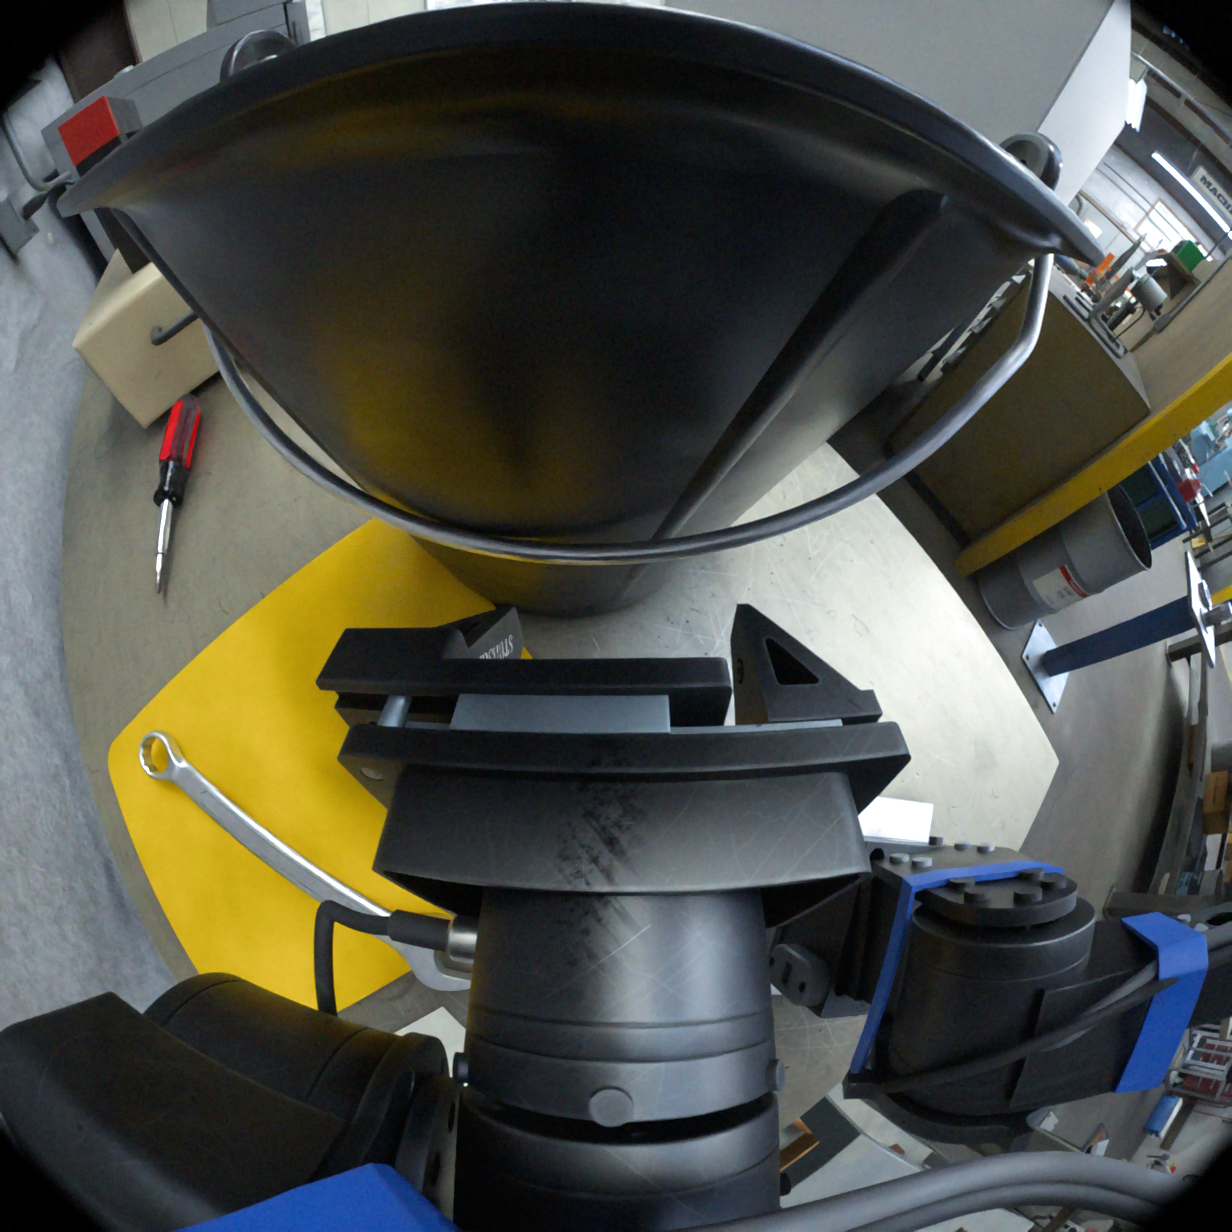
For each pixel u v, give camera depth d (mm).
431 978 184
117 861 164
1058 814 1178
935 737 281
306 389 72
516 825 63
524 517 121
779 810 63
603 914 55
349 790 222
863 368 72
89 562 230
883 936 145
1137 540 879
